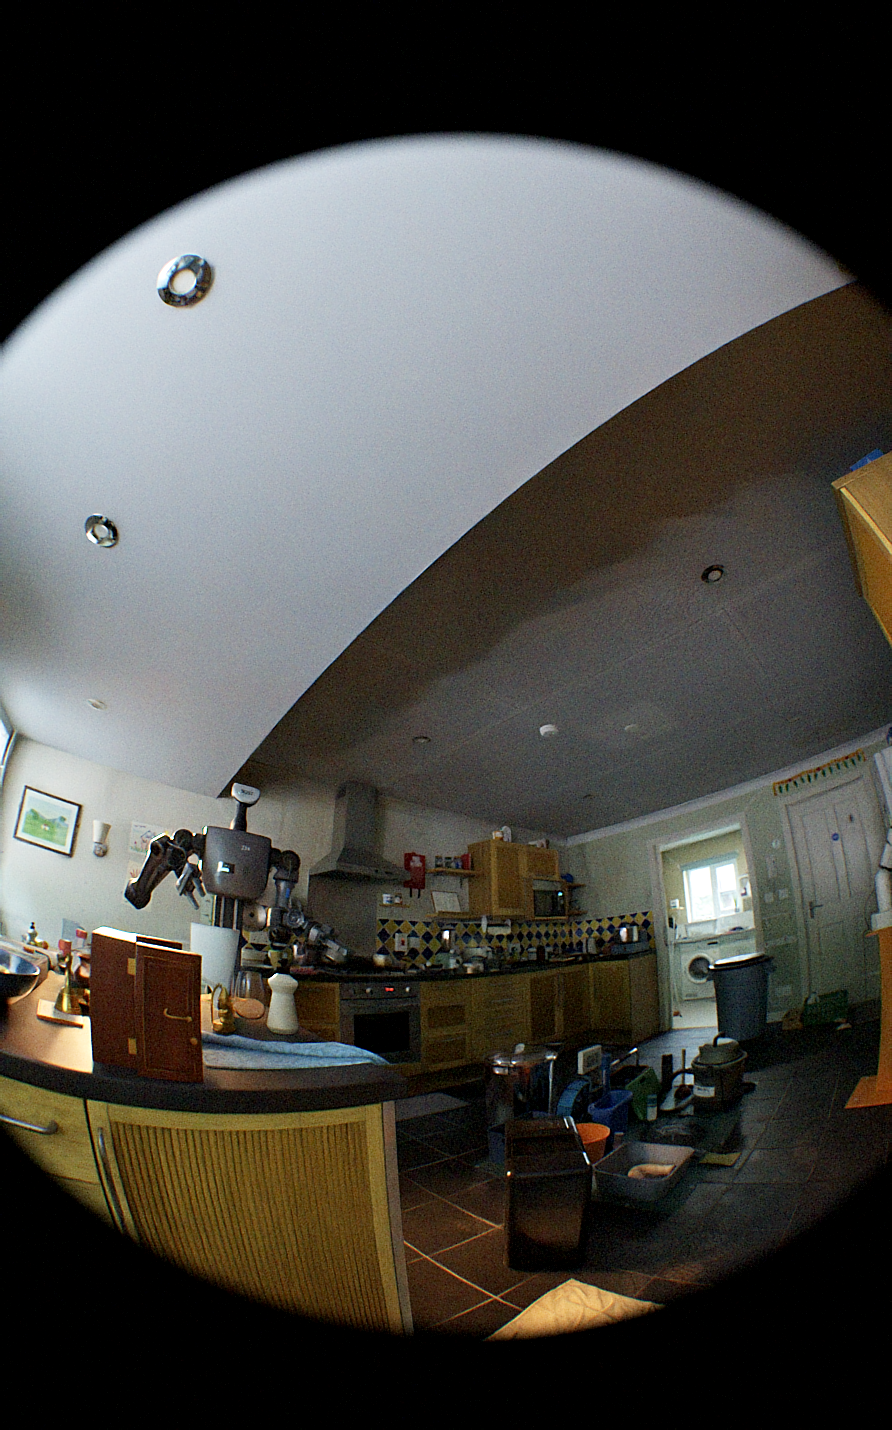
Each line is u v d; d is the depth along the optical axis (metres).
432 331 0.549
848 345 0.516
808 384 0.697
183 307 0.397
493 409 0.706
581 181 0.244
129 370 0.475
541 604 1.696
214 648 1.351
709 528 1.287
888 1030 0.982
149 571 0.999
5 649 1.152
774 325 0.571
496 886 3.837
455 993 2.825
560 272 0.428
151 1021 0.369
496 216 0.331
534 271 0.431
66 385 0.431
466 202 0.304
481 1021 2.864
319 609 1.229
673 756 3.075
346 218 0.315
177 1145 0.293
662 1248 0.528
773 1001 2.804
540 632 1.852
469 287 0.467
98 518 0.784
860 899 2.577
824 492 1.030
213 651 1.366
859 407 0.686
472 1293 0.448
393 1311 0.251
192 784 2.559
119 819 2.263
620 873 4.588
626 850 4.625
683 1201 0.757
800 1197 0.497
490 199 0.298
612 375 0.615
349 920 3.144
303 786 3.314
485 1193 1.058
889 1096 0.755
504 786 3.525
